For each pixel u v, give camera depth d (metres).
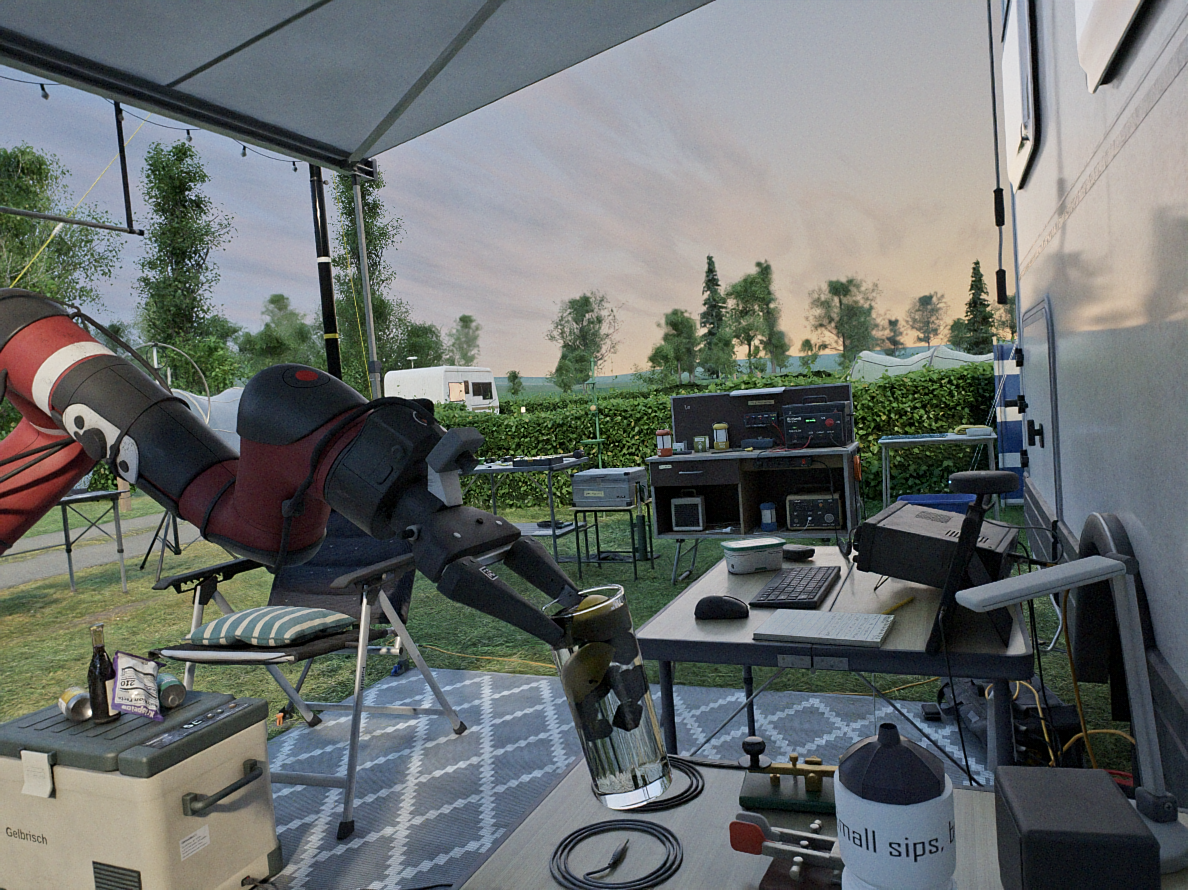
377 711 2.895
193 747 1.830
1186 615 1.009
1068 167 1.748
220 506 0.761
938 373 6.792
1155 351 1.090
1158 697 1.108
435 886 1.924
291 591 2.762
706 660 1.364
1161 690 1.090
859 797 0.444
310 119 3.017
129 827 1.751
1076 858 0.551
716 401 4.945
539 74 3.092
